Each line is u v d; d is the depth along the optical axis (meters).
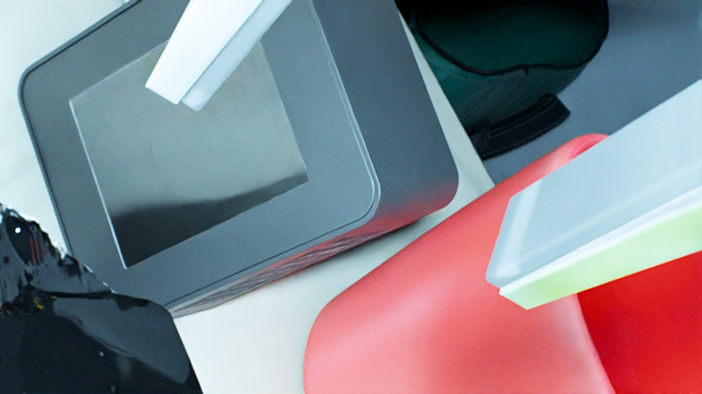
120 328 0.232
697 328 0.369
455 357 0.309
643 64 1.407
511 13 1.302
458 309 0.311
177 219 0.284
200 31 0.097
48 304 0.219
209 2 0.093
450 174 0.276
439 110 0.479
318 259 0.297
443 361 0.312
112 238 0.296
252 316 0.350
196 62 0.101
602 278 0.105
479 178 0.484
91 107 0.297
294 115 0.263
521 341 0.294
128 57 0.289
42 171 0.308
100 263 0.299
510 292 0.113
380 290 0.341
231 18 0.094
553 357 0.288
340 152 0.257
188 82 0.104
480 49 1.329
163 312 0.246
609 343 0.381
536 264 0.108
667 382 0.371
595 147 0.107
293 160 0.264
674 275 0.371
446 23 1.340
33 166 0.307
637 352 0.377
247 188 0.272
